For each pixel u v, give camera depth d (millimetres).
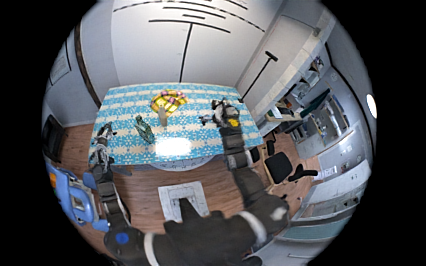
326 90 1249
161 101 732
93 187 417
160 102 724
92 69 462
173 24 524
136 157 485
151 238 81
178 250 59
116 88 666
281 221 113
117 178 860
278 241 678
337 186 652
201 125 733
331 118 1167
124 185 858
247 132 830
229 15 520
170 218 555
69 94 379
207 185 1209
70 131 662
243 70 1141
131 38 480
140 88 746
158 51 707
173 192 677
